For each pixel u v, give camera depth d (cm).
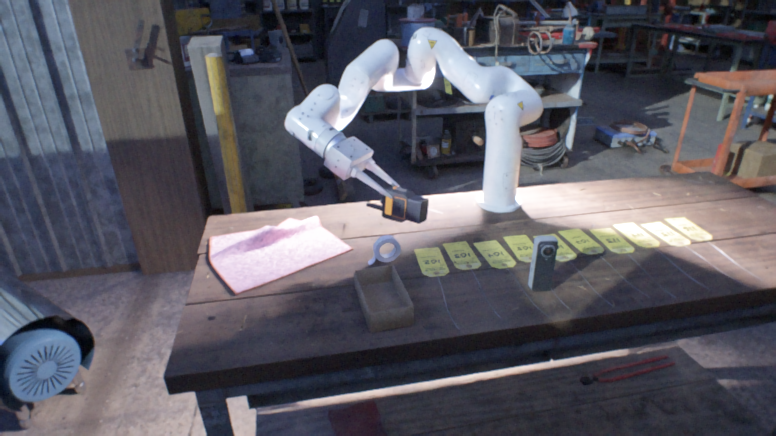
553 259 97.7
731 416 146.4
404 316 90.6
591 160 412.7
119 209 247.1
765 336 210.9
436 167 400.3
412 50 133.3
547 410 150.4
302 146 452.1
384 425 145.8
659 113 550.3
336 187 364.7
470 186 364.3
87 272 258.7
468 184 367.7
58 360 176.3
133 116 223.5
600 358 170.1
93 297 241.8
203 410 87.6
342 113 129.3
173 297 241.6
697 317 104.3
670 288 101.8
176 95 223.3
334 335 89.7
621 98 616.6
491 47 336.2
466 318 93.8
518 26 338.1
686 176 157.7
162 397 183.8
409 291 101.9
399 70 142.8
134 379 192.1
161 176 238.4
